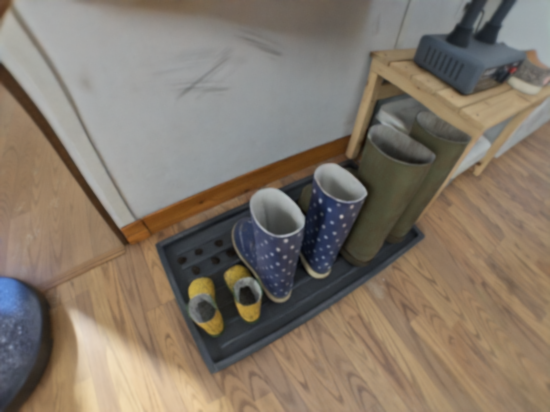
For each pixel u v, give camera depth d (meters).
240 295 0.688
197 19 0.429
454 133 0.553
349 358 0.625
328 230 0.552
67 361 0.561
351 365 0.614
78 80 0.389
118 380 0.552
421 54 0.631
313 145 0.938
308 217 0.615
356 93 0.842
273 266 0.521
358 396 0.568
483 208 0.946
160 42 0.426
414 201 0.652
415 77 0.623
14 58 0.318
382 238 0.633
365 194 0.485
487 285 0.747
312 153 0.955
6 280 0.617
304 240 0.690
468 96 0.599
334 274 0.759
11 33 0.300
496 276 0.766
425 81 0.614
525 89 0.652
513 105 0.603
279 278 0.561
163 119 0.559
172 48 0.448
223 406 0.545
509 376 0.585
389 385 0.582
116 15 0.352
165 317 0.663
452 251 0.821
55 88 0.372
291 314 0.687
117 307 0.663
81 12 0.326
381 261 0.788
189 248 0.777
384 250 0.806
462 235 0.862
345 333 0.664
